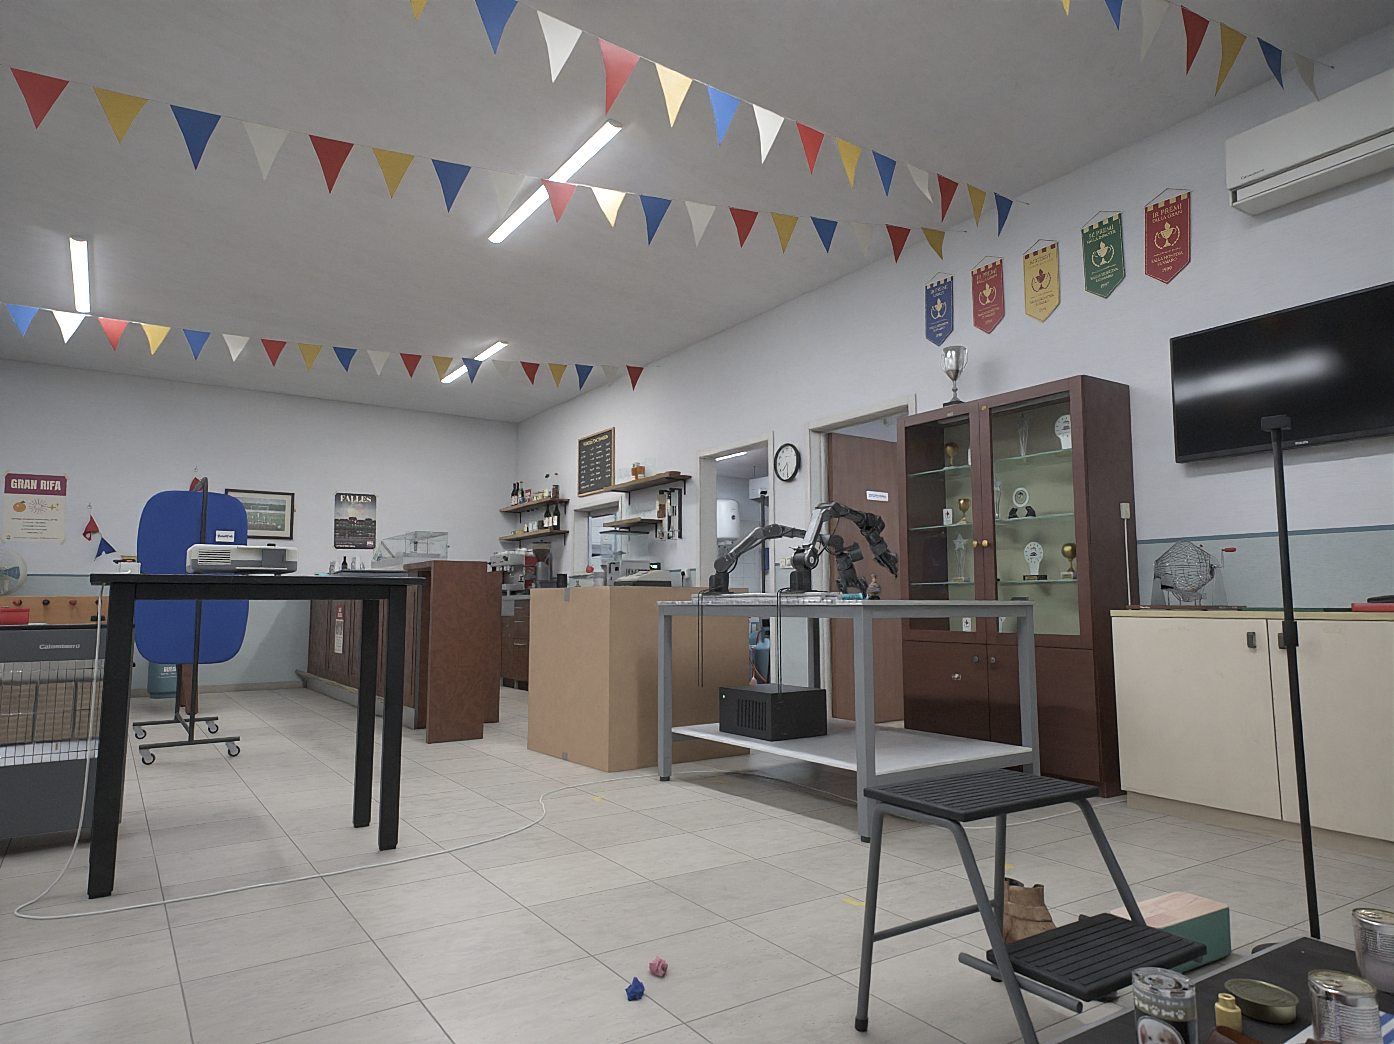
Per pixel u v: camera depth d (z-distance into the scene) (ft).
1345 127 10.859
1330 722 9.910
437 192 15.252
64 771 10.040
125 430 27.128
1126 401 13.478
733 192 15.228
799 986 6.268
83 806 8.528
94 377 26.815
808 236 17.039
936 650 14.810
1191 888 8.508
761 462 35.845
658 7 10.589
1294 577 11.594
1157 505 13.112
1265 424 7.105
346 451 30.628
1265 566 11.879
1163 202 13.283
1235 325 12.092
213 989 6.324
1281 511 7.026
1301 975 4.978
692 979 6.382
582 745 14.836
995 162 14.278
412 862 9.302
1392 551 10.764
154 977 6.552
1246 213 12.167
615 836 10.269
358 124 13.150
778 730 12.421
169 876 8.958
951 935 7.236
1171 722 11.321
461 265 18.481
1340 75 11.527
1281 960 5.177
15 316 18.615
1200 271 12.796
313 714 22.044
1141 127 13.315
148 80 12.157
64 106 12.824
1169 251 13.161
